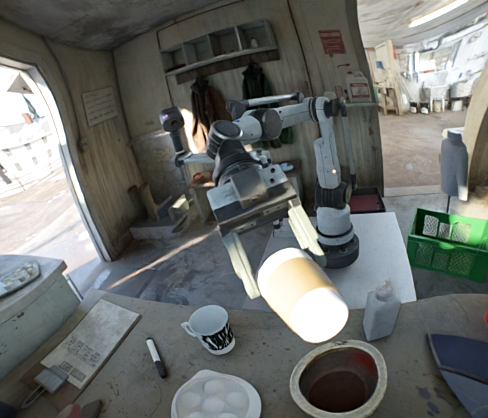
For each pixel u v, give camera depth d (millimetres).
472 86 5684
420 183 2515
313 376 408
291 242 959
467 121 1930
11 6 1419
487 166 1933
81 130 2071
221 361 506
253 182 295
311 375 403
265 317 603
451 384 319
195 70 2279
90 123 2173
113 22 1669
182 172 2864
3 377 559
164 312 678
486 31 5707
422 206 2119
